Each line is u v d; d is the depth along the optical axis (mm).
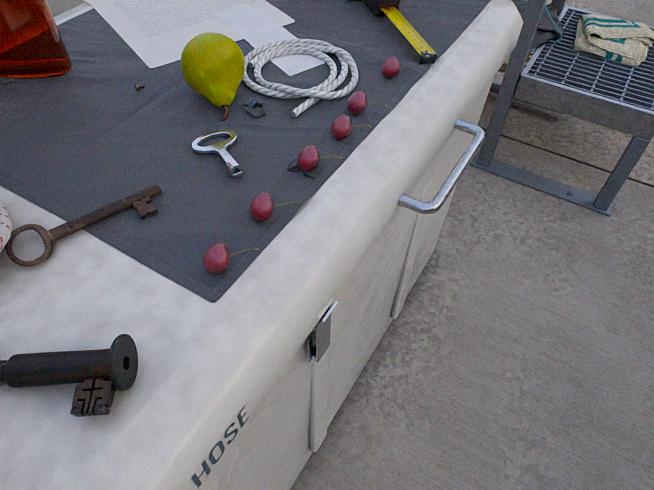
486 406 960
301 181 476
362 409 953
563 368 1015
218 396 347
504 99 1252
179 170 484
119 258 413
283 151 505
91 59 618
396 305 940
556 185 1369
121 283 396
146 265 407
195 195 462
